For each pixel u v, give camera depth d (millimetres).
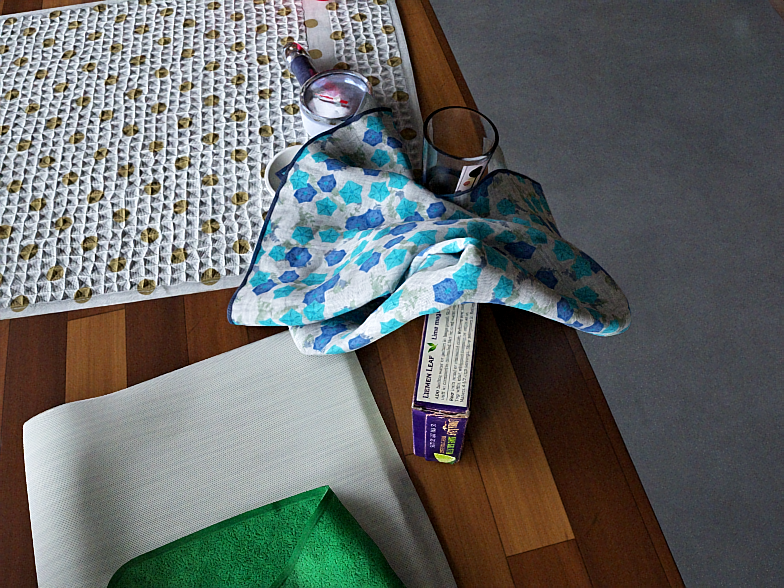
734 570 1010
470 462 361
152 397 381
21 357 405
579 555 334
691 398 1164
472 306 330
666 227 1364
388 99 512
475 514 346
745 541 1032
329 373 386
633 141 1495
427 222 388
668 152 1475
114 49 558
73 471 352
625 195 1412
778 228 1354
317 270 409
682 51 1656
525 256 388
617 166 1457
